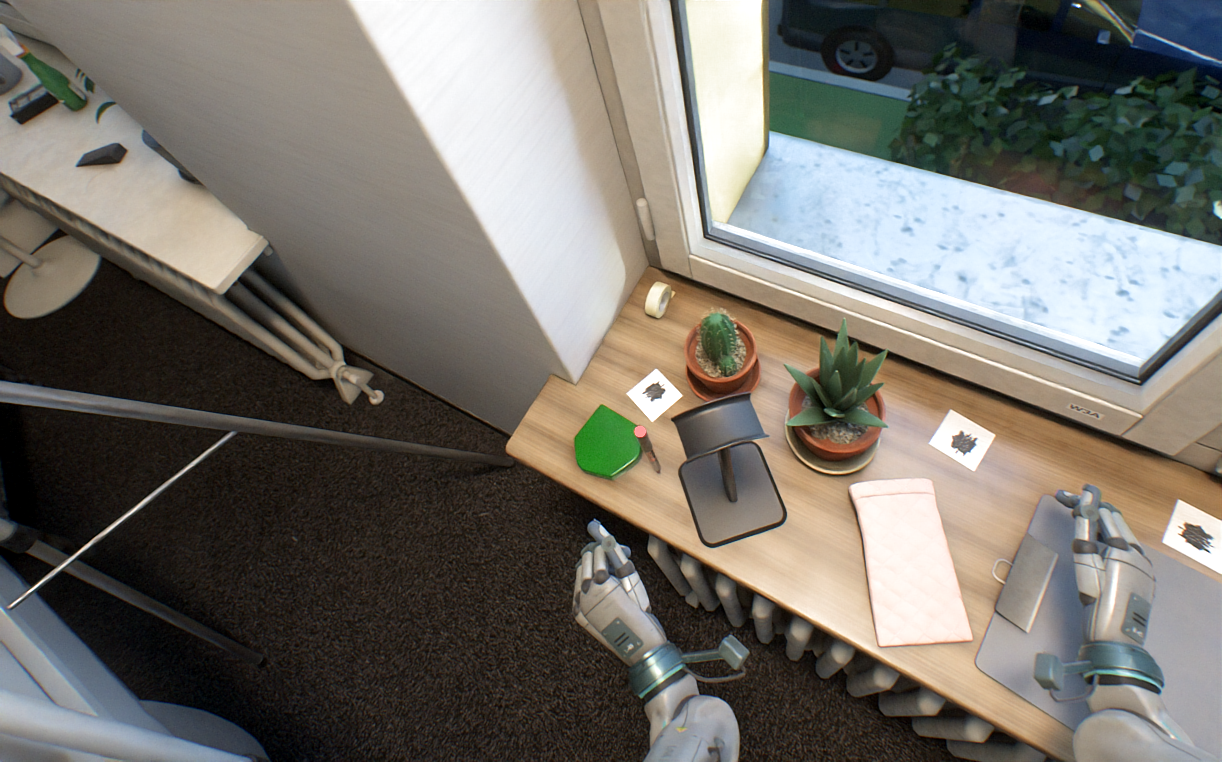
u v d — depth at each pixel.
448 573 1.756
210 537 1.937
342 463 1.984
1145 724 0.591
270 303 1.795
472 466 1.902
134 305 2.495
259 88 0.731
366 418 2.050
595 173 0.903
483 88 0.656
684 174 0.879
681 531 0.914
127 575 1.922
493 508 1.826
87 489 2.103
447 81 0.611
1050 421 0.902
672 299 1.113
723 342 0.898
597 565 0.772
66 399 0.799
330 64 0.597
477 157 0.682
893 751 1.394
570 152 0.831
